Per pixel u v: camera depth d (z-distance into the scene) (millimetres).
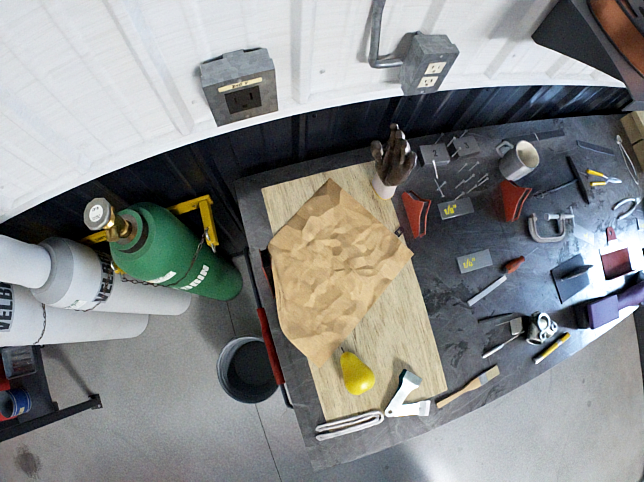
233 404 1513
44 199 541
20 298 666
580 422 1594
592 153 871
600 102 846
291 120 660
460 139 798
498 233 788
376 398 699
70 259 651
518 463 1534
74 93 366
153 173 674
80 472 1362
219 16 352
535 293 768
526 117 926
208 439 1472
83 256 701
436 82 534
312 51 470
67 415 1164
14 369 1122
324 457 671
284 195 762
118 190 661
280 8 369
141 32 315
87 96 385
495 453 1540
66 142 450
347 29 438
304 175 777
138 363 1509
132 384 1487
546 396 1612
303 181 771
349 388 650
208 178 761
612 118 918
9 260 470
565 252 796
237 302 1599
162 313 1335
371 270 745
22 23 220
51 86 328
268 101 476
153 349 1528
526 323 753
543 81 664
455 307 747
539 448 1555
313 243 746
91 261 734
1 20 198
